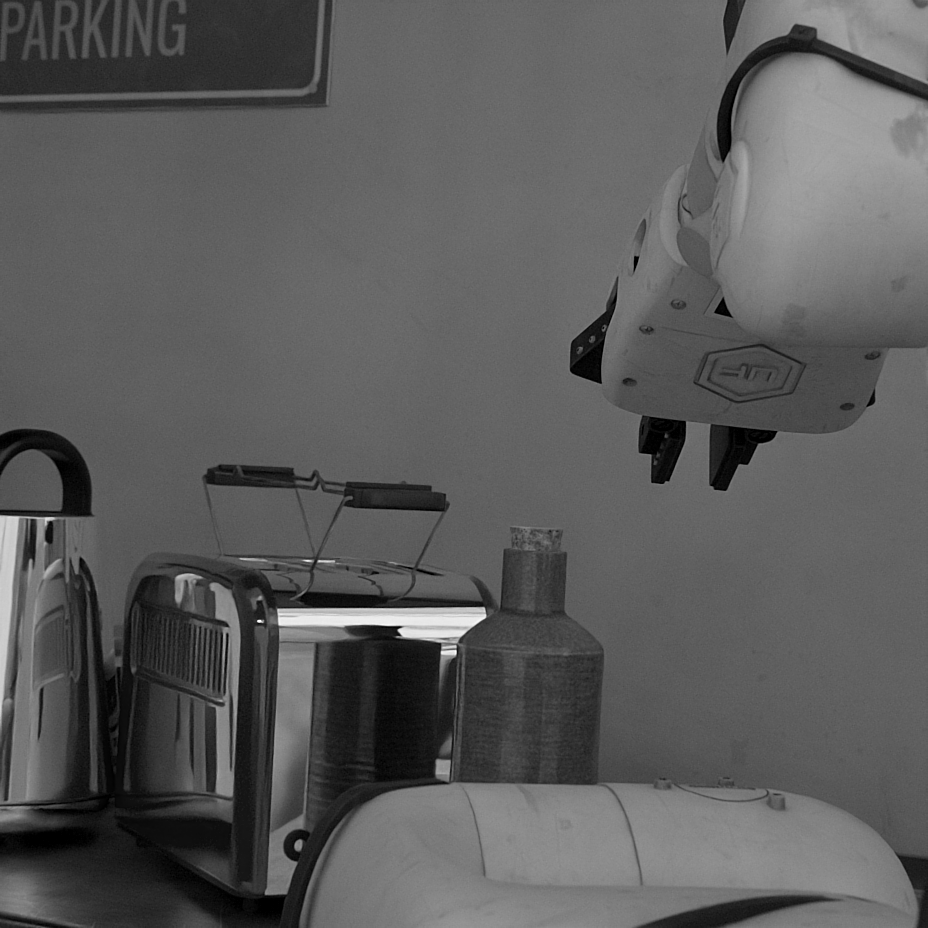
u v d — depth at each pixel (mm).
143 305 1818
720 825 583
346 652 1187
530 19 1655
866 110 593
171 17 1807
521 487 1649
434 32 1694
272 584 1186
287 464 1748
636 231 782
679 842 575
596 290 1624
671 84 1600
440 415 1684
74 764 1340
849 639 1527
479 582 1248
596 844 571
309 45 1743
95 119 1846
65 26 1858
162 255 1810
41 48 1870
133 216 1825
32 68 1874
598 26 1629
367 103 1721
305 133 1747
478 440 1668
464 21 1682
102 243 1839
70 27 1856
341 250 1729
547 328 1642
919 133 590
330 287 1733
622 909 477
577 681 1095
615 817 581
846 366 785
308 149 1746
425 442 1689
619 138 1618
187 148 1801
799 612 1544
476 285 1672
